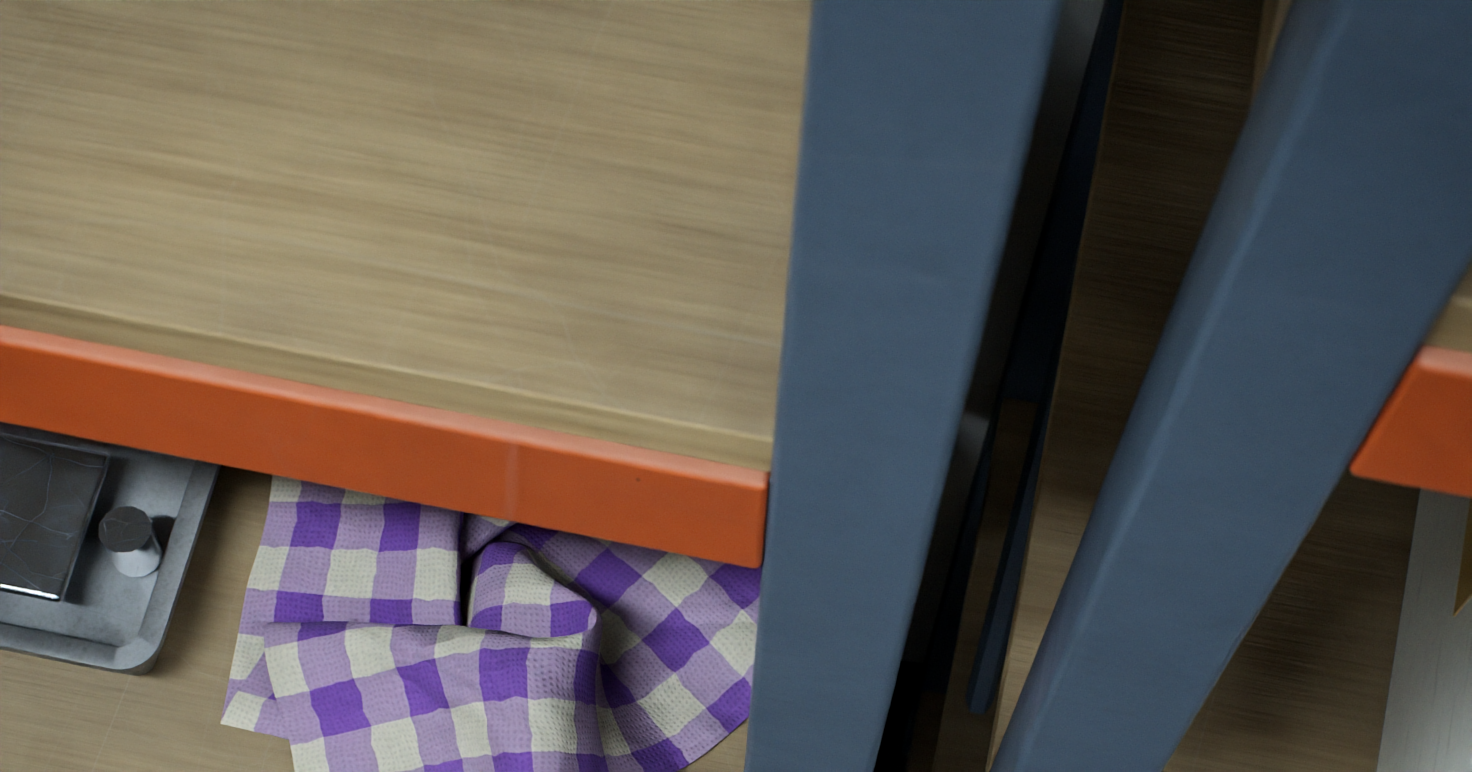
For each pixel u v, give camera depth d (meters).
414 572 0.907
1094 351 0.856
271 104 0.537
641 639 0.922
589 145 0.533
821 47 0.368
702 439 0.512
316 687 0.893
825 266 0.428
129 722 0.911
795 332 0.452
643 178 0.529
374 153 0.532
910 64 0.367
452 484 0.553
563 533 0.939
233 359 0.524
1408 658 0.788
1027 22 0.352
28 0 0.547
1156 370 0.486
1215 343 0.424
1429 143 0.358
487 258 0.522
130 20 0.545
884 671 0.603
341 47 0.542
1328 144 0.364
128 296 0.518
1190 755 0.799
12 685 0.916
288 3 0.547
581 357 0.513
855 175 0.399
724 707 0.912
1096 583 0.530
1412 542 0.826
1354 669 0.810
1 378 0.551
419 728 0.883
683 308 0.517
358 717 0.894
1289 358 0.423
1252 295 0.407
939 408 0.468
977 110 0.375
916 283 0.427
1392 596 0.821
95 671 0.918
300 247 0.523
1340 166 0.368
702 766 0.904
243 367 0.527
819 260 0.426
